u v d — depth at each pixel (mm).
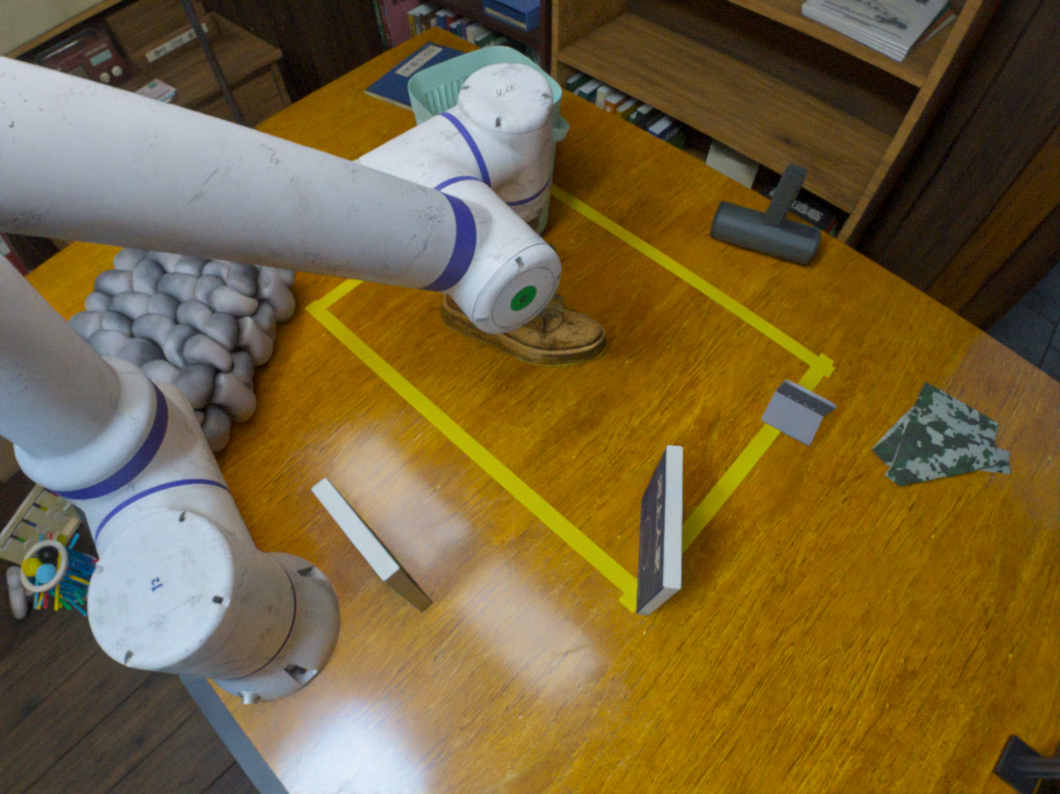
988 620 747
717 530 831
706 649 752
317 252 384
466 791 678
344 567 821
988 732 676
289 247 367
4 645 1542
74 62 1431
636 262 1082
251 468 900
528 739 706
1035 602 753
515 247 496
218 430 838
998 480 848
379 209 403
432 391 959
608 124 1287
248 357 899
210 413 836
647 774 681
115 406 548
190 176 298
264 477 892
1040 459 862
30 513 1574
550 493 867
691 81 1406
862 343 981
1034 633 732
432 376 973
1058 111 1028
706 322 1011
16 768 1376
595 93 1598
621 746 699
